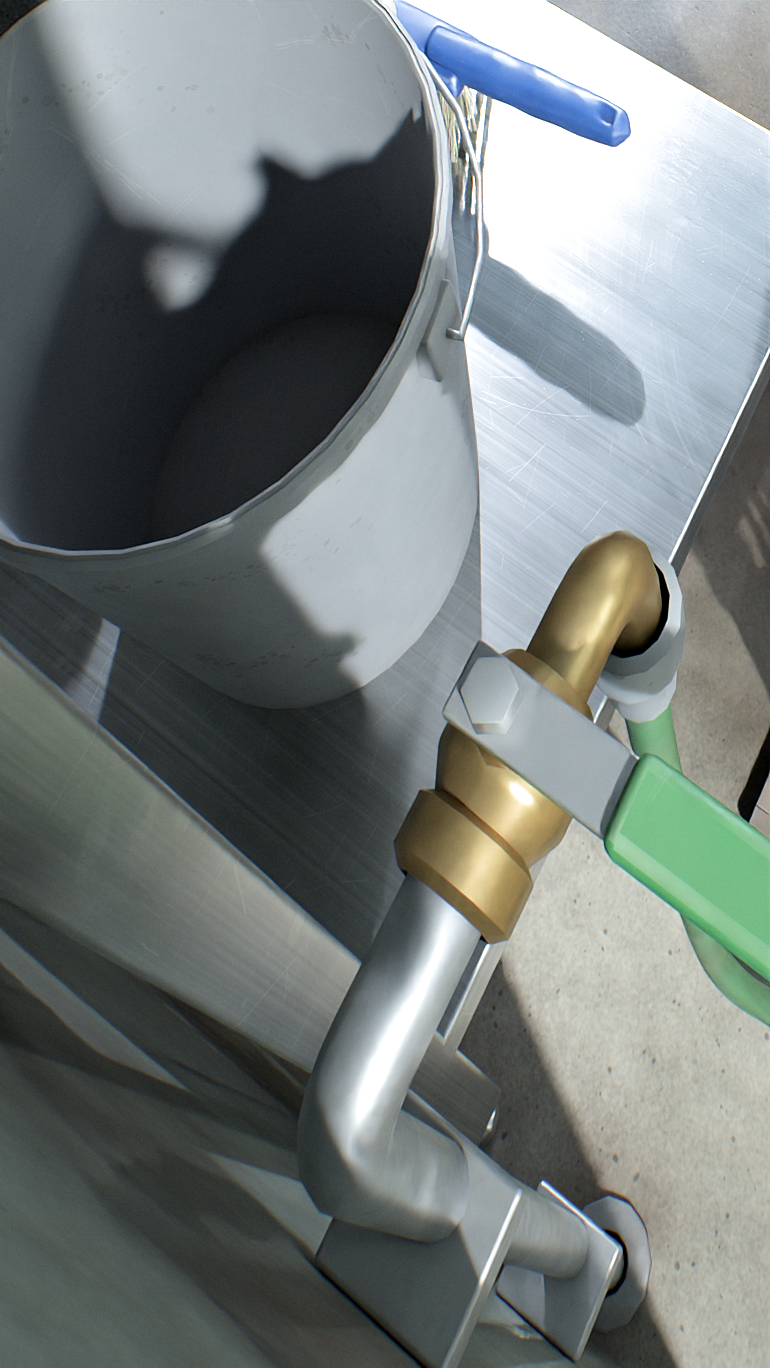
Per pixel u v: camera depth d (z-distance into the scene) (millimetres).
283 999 479
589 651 340
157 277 764
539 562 782
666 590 409
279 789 729
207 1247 319
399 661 758
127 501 764
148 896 374
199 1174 384
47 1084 343
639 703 406
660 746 453
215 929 416
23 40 647
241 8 688
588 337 843
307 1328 322
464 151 902
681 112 915
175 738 740
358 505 604
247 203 774
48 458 692
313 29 689
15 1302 205
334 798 727
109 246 730
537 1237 514
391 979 304
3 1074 319
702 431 817
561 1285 645
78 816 332
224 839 406
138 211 737
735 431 823
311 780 731
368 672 743
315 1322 333
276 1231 394
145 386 780
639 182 891
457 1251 389
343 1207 304
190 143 735
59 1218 256
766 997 808
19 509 638
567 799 298
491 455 810
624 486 802
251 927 438
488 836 313
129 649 761
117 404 759
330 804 726
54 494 687
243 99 728
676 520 793
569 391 828
